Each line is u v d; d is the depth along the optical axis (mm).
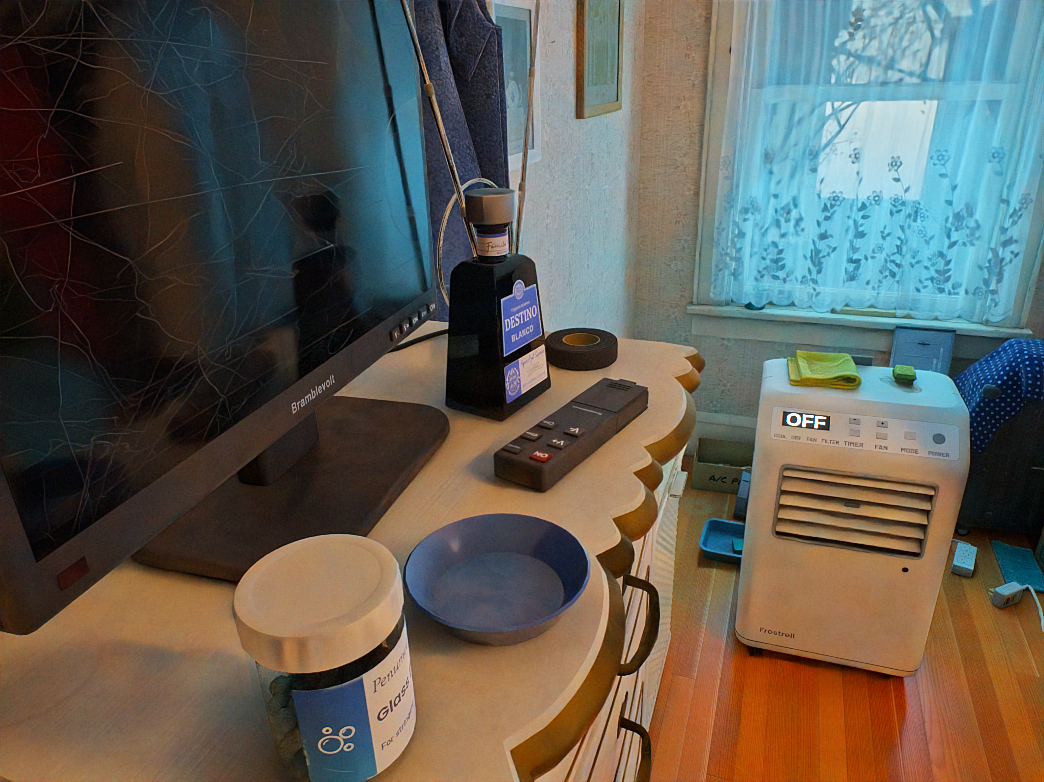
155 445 349
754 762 1582
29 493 287
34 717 327
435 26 859
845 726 1661
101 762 305
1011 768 1551
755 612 1780
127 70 315
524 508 474
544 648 358
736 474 2541
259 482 480
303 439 515
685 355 727
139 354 335
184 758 305
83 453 310
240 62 384
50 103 281
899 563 1610
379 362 724
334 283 495
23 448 283
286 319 445
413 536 448
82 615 390
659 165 2478
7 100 265
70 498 306
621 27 1983
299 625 256
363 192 523
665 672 1825
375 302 555
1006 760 1569
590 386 654
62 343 295
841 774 1549
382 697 277
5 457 276
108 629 379
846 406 1602
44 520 294
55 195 287
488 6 1167
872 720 1674
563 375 680
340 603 266
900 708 1703
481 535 424
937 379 1694
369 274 542
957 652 1859
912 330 2336
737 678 1800
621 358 716
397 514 471
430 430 551
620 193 2277
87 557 317
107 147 308
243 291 403
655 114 2420
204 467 385
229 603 395
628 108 2249
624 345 749
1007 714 1679
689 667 1838
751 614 1787
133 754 308
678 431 584
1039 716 1671
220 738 314
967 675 1789
